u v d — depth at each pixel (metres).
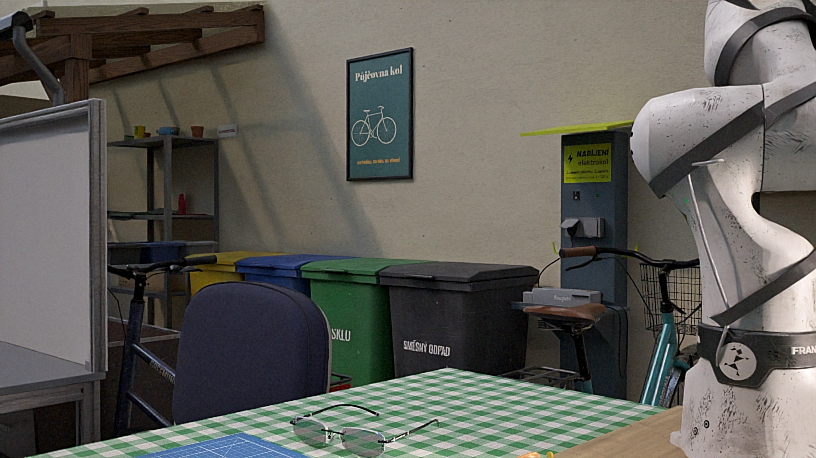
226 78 5.224
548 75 3.529
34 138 2.321
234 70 5.161
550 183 3.528
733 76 0.849
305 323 1.566
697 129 0.759
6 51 4.437
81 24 4.046
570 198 3.290
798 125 0.727
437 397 1.104
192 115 5.508
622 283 3.208
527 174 3.611
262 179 4.969
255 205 5.022
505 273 3.250
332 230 4.525
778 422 0.733
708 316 0.785
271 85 4.896
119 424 2.762
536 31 3.569
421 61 4.045
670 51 3.141
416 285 3.259
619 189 3.178
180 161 5.621
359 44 4.356
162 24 4.398
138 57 5.892
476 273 3.105
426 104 4.025
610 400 1.088
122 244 4.335
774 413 0.734
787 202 2.848
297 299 1.611
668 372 2.462
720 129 0.750
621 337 3.207
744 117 0.742
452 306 3.151
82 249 2.111
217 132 5.297
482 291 3.156
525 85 3.613
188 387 1.793
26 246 2.371
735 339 0.750
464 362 3.136
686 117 0.767
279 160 4.850
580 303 2.985
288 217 4.796
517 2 3.638
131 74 6.050
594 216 3.215
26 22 3.843
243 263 4.073
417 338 3.291
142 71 5.924
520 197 3.638
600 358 3.203
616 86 3.303
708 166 0.756
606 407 1.048
